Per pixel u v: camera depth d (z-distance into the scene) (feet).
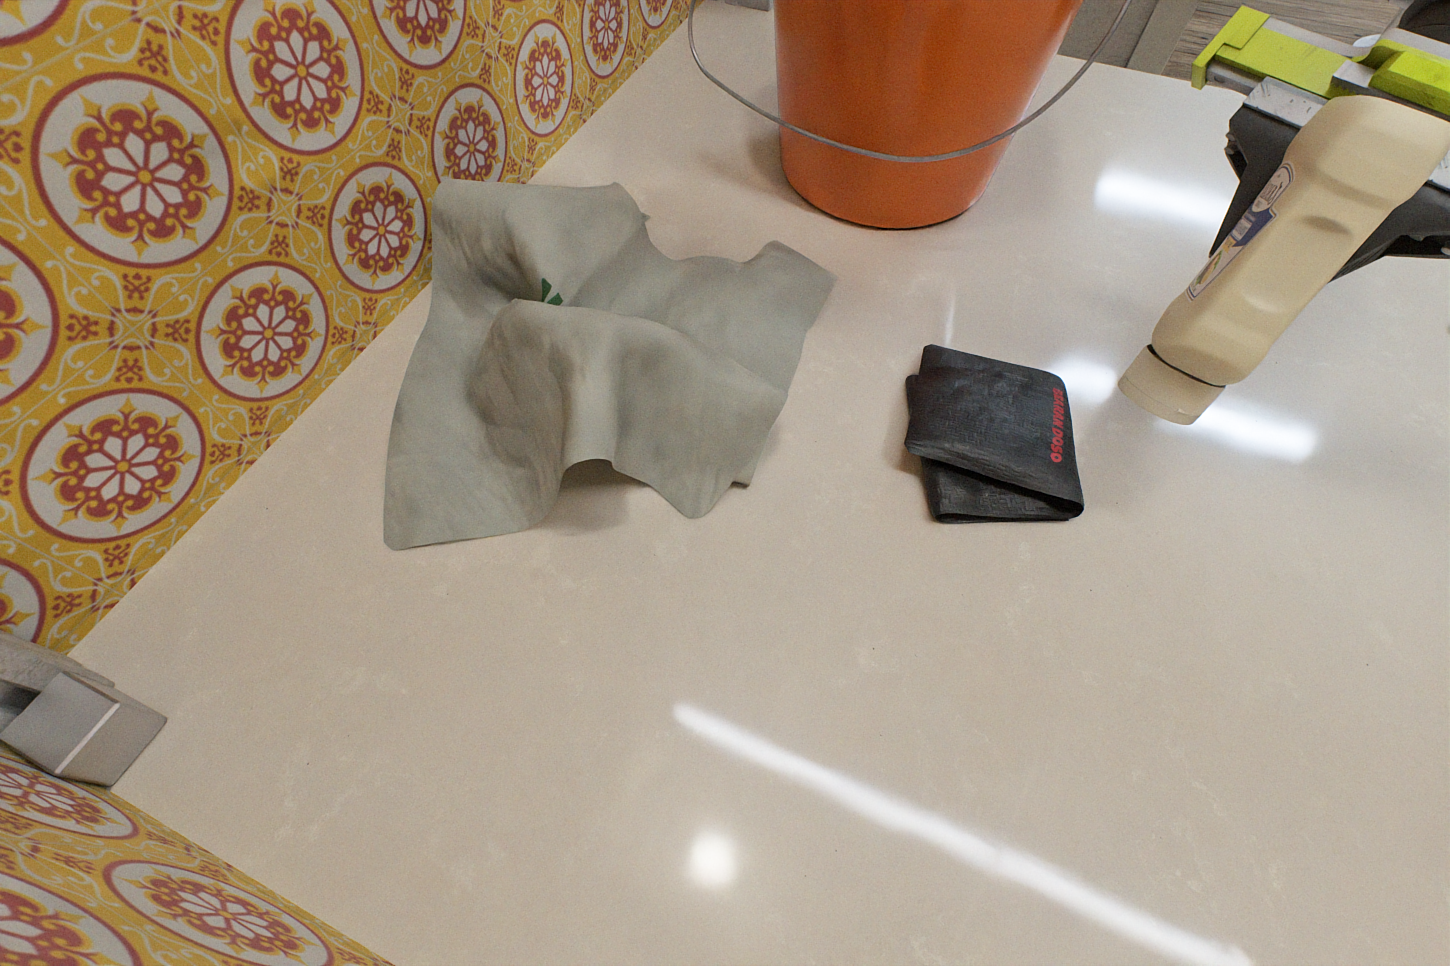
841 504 1.400
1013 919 1.015
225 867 1.026
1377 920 1.016
